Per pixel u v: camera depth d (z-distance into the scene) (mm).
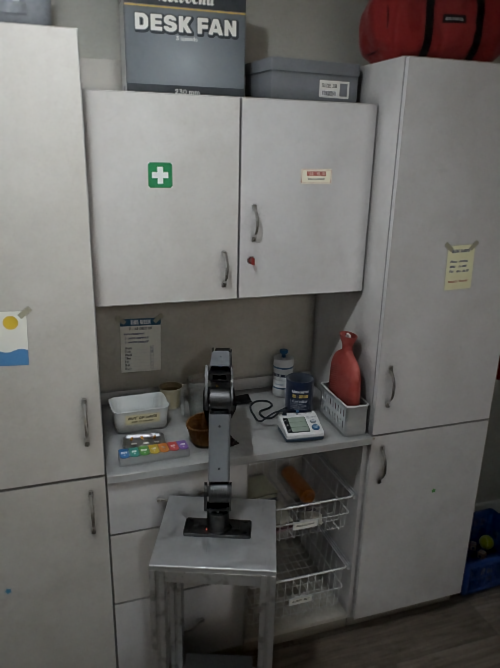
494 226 1931
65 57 1391
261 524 1675
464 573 2497
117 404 2095
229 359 1729
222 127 1695
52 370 1608
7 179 1430
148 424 2027
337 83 1859
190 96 1641
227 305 2274
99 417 1693
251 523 1669
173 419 2123
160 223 1721
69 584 1829
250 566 1506
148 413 2011
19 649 1843
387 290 1874
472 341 2049
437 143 1772
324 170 1833
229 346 2330
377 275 1914
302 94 1821
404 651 2247
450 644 2284
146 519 1847
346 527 2239
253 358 2381
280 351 2303
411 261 1870
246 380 2390
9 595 1774
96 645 1932
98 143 1602
